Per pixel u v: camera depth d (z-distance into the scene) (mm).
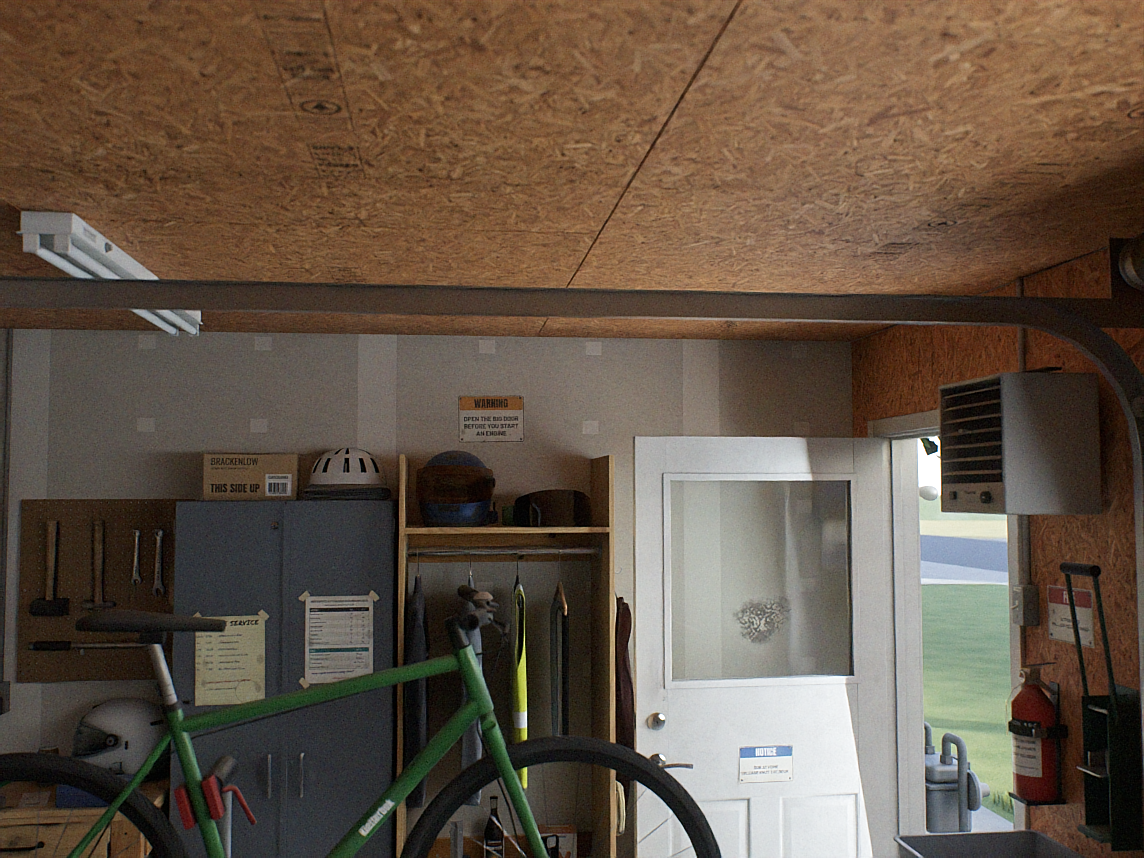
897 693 3918
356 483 3675
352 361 4011
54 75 1535
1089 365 2684
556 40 1420
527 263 2792
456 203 2216
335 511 3562
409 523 4002
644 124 1744
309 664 3523
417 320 3706
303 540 3544
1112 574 2587
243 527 3524
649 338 4165
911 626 3951
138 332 3924
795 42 1427
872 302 2316
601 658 3787
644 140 1823
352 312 2170
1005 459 2505
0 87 1580
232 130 1769
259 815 3478
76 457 3873
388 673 2183
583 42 1427
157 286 2138
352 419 3999
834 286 3112
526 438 4073
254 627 3508
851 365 4257
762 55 1469
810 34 1402
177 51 1453
